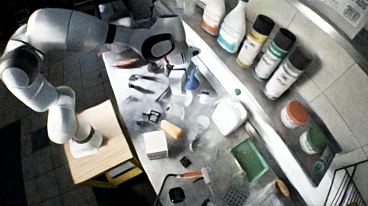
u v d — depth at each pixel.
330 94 0.401
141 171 1.313
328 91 0.405
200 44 0.932
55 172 1.205
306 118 0.415
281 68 0.419
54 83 1.786
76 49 0.313
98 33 0.342
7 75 0.199
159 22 0.440
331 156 0.399
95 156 0.743
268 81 0.502
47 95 0.384
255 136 0.817
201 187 0.681
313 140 0.374
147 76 0.998
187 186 0.675
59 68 1.943
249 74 0.547
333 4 0.204
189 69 0.661
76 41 0.295
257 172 0.751
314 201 0.548
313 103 0.472
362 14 0.164
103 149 0.775
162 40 0.437
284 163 0.691
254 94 0.497
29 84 0.256
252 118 0.815
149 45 0.429
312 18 0.224
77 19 0.278
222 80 0.936
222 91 0.951
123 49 1.064
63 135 0.449
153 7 1.389
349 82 0.330
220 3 0.535
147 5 1.573
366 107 0.295
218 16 0.567
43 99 0.370
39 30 0.227
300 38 0.433
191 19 0.703
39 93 0.350
